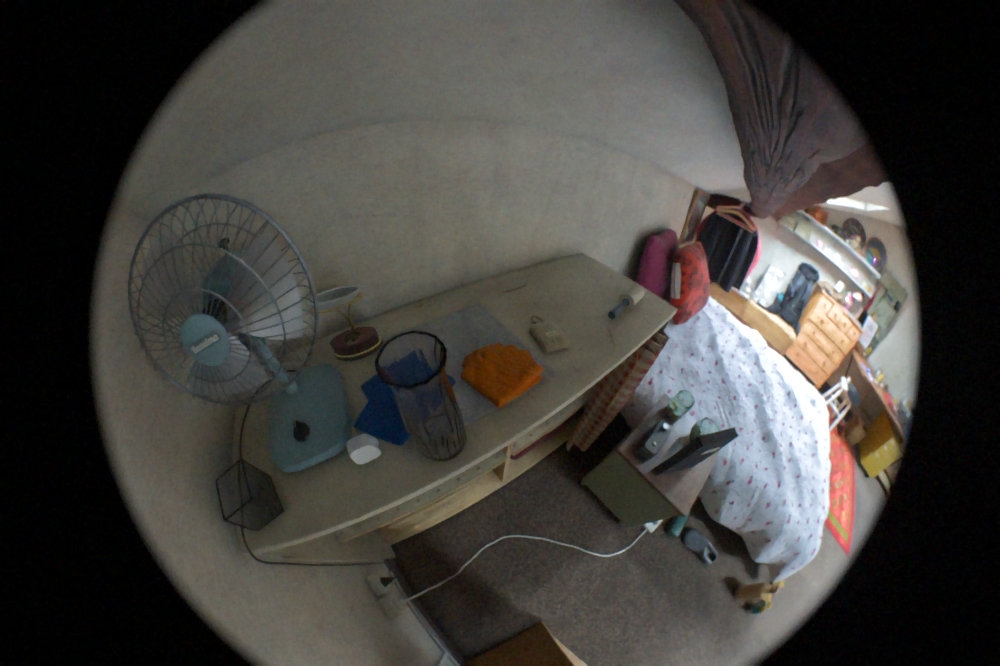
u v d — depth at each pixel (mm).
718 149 501
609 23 112
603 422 865
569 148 583
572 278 752
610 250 1057
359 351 448
